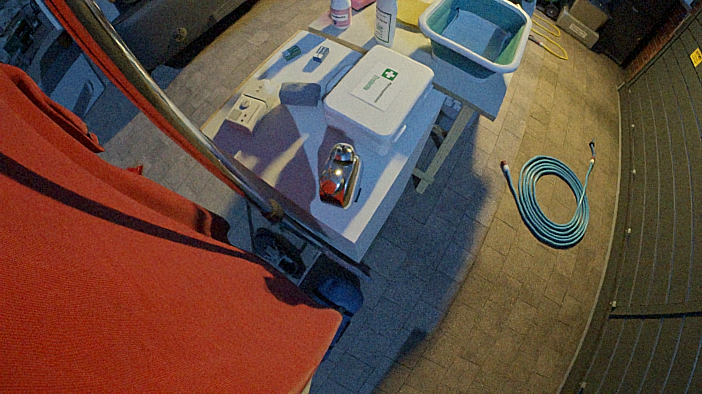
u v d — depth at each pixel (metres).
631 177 1.273
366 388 1.010
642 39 1.558
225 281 0.259
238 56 1.699
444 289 1.199
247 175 0.719
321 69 0.634
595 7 1.634
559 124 1.597
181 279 0.178
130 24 0.904
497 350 1.081
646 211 1.054
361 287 1.193
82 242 0.095
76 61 1.831
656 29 1.399
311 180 0.527
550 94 1.697
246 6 1.948
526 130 1.554
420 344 1.099
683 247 0.663
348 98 0.512
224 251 0.372
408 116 0.529
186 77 1.629
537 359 1.050
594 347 0.909
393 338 1.108
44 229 0.067
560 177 1.444
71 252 0.079
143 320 0.103
